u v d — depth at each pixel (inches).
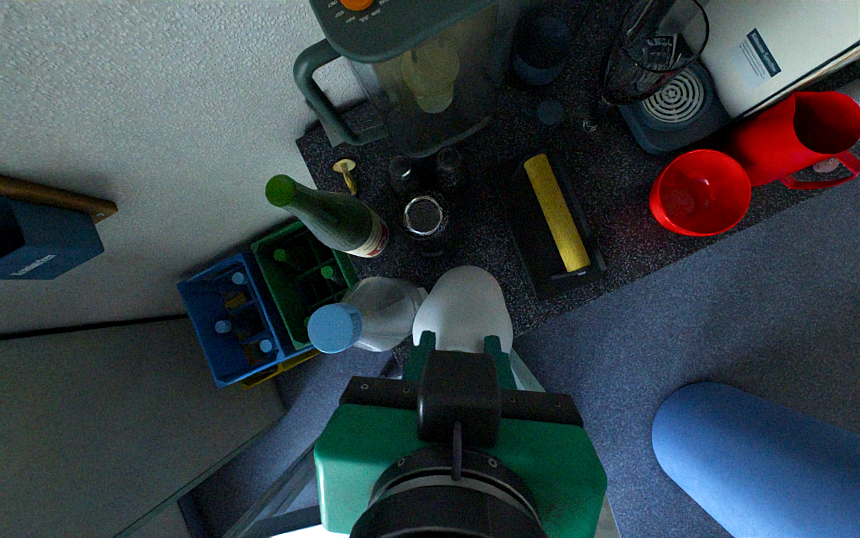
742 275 50.79
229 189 23.60
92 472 29.22
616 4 19.20
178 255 29.41
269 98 17.57
